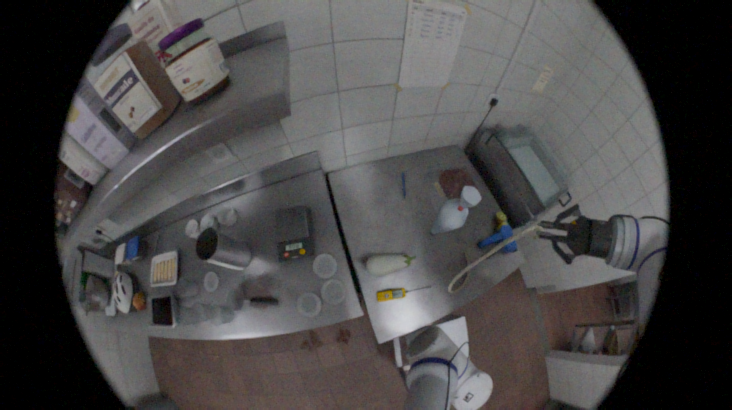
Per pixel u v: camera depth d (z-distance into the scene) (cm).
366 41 35.1
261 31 24.1
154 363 71.0
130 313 35.9
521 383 78.8
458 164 82.2
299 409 83.9
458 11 27.9
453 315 75.8
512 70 48.2
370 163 81.5
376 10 27.7
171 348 88.6
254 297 50.7
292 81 39.5
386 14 28.9
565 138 67.0
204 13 14.5
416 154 84.4
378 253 63.4
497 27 31.3
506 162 65.2
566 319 98.6
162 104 12.8
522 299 119.9
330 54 36.1
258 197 68.2
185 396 64.3
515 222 67.6
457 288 55.4
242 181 62.8
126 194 11.9
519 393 73.5
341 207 71.6
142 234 55.8
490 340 107.2
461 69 47.6
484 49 39.9
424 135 76.8
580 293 107.9
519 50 37.6
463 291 55.9
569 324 94.5
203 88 13.2
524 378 80.7
